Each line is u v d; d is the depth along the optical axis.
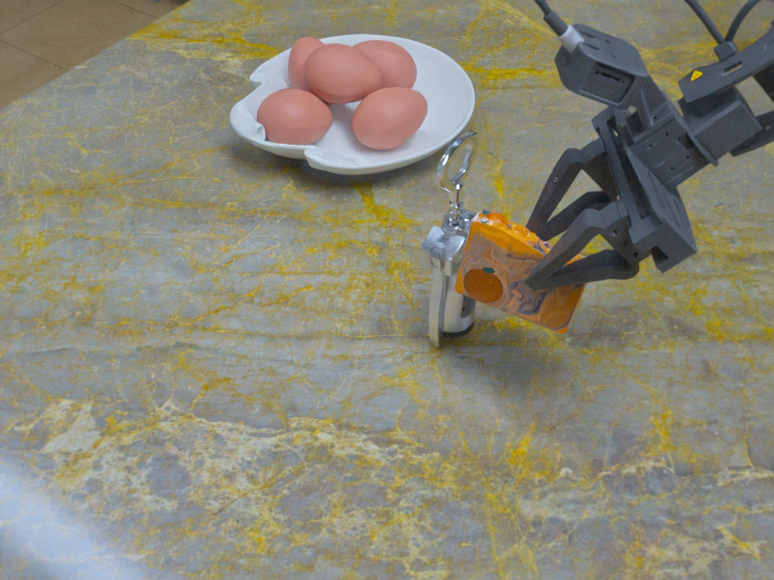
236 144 1.024
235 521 0.701
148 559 0.681
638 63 0.592
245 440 0.752
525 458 0.734
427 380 0.791
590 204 0.698
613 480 0.719
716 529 0.688
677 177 0.635
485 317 0.839
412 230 0.921
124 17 2.841
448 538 0.688
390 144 0.971
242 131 0.948
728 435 0.745
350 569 0.672
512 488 0.716
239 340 0.826
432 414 0.766
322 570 0.672
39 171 0.999
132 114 1.068
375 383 0.790
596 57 0.572
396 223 0.929
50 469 0.737
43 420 0.770
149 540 0.692
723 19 1.183
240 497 0.716
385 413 0.768
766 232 0.908
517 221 0.927
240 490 0.720
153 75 1.123
